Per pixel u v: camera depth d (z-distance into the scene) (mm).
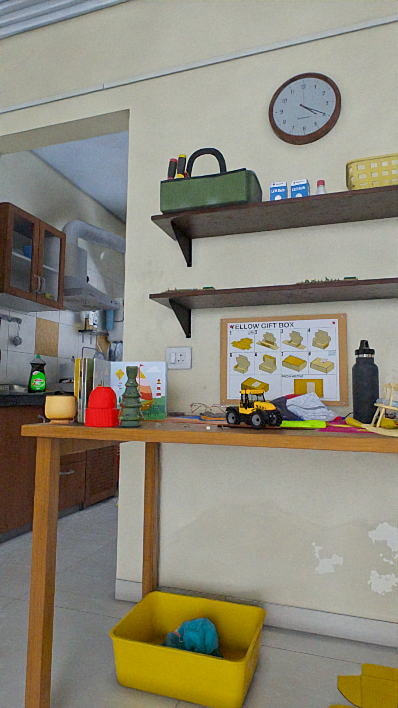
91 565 2182
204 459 1774
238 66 1901
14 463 2555
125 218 4983
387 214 1612
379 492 1563
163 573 1780
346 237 1687
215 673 1191
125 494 1866
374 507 1563
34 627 1104
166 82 2005
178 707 1198
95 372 1260
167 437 1015
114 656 1428
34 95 2241
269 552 1659
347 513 1588
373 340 1619
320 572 1596
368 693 1258
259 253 1788
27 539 2558
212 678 1193
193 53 1976
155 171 1977
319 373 1656
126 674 1274
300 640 1533
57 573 2080
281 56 1843
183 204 1621
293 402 1501
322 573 1594
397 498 1543
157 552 1796
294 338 1698
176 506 1791
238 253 1816
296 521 1640
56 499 1159
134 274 1958
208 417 1355
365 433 989
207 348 1817
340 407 1632
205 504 1754
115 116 2112
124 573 1832
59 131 2238
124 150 3591
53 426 1114
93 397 1116
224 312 1809
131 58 2078
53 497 1148
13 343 3371
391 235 1636
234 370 1759
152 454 1748
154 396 1394
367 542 1559
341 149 1726
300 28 1829
